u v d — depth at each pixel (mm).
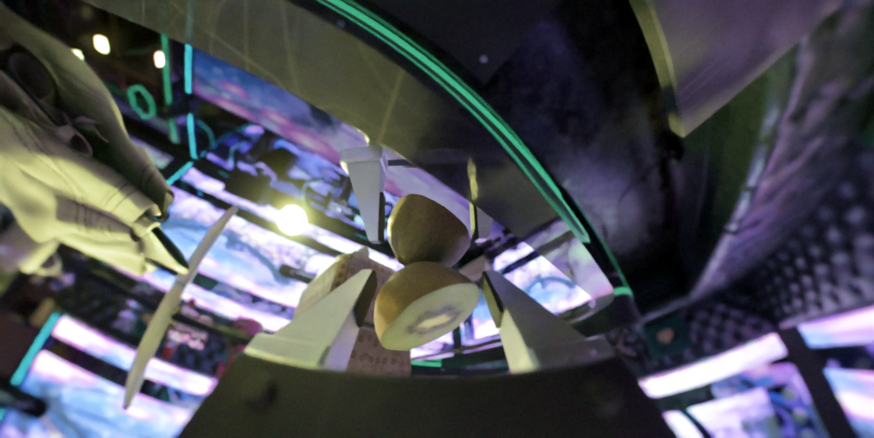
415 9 342
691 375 968
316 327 64
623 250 1106
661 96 402
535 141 616
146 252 105
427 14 351
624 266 1278
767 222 268
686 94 50
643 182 684
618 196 764
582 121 537
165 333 537
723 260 464
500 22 353
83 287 738
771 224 274
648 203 776
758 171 171
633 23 279
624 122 507
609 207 822
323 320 67
